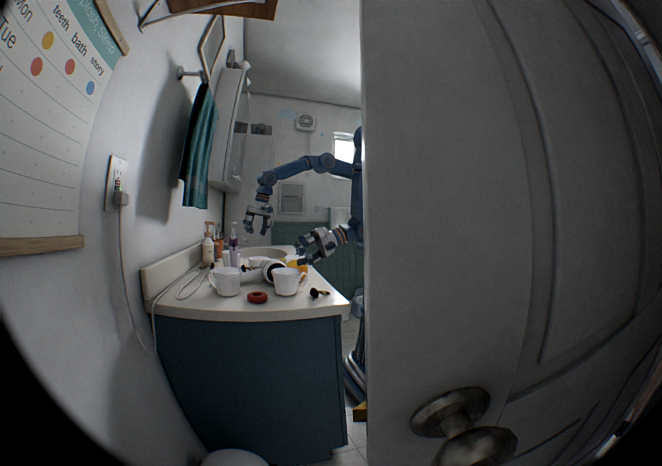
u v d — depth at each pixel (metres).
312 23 1.352
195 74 0.550
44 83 0.073
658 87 0.196
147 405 0.128
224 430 0.257
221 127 0.987
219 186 1.135
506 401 0.089
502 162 0.131
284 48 1.590
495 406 0.085
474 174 0.129
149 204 0.432
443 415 0.080
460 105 0.140
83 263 0.156
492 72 0.148
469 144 0.133
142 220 0.389
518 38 0.166
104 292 0.189
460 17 0.163
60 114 0.117
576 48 0.175
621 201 0.131
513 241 0.119
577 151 0.140
